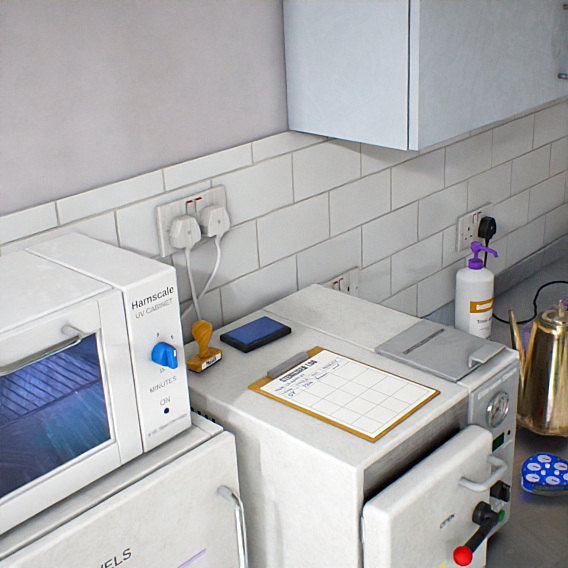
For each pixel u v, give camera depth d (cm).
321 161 168.1
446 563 122.9
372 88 143.5
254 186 156.6
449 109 145.1
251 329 142.6
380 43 139.5
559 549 142.1
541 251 244.2
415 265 200.8
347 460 110.4
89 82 127.7
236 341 139.5
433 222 201.8
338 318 147.9
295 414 120.9
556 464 159.5
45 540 97.0
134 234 139.6
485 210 215.8
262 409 122.5
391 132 143.6
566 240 254.1
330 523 115.5
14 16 116.9
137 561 107.1
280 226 164.2
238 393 126.8
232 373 132.3
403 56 137.2
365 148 176.9
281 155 159.7
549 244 247.6
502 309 224.4
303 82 153.8
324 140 167.2
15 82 119.3
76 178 130.1
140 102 135.1
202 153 146.8
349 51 144.4
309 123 156.0
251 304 163.7
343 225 177.9
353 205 178.7
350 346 138.4
